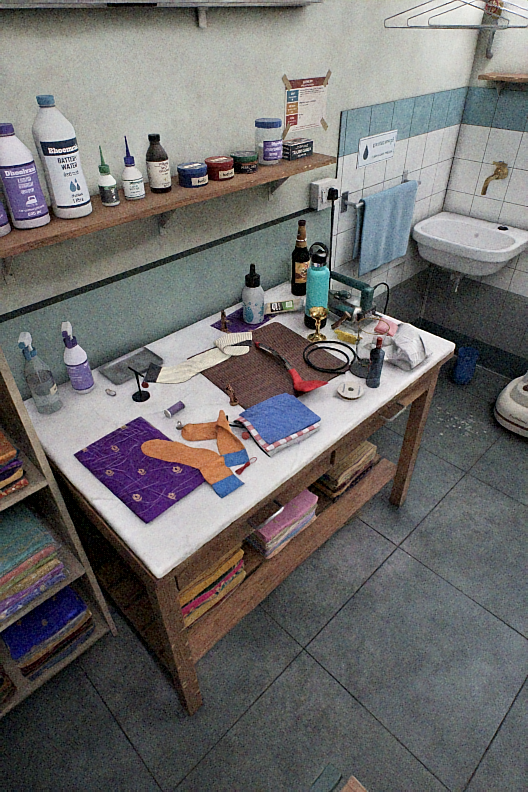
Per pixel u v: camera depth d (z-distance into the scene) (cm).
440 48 201.1
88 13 107.9
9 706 143.7
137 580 162.8
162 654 144.0
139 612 154.1
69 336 127.8
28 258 122.0
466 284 271.3
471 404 262.0
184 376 144.5
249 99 147.0
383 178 211.8
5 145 97.6
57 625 145.0
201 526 103.0
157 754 140.3
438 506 208.7
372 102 186.4
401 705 149.4
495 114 224.4
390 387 139.9
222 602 155.1
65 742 142.8
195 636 148.0
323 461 132.9
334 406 133.5
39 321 131.3
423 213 249.7
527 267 244.2
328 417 129.9
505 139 226.0
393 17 174.3
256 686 154.1
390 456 232.3
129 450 119.9
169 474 113.5
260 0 127.6
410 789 133.4
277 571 164.8
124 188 121.1
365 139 191.4
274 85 151.2
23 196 103.0
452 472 223.9
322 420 129.0
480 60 219.8
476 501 210.6
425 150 225.3
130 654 162.1
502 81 216.6
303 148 153.9
